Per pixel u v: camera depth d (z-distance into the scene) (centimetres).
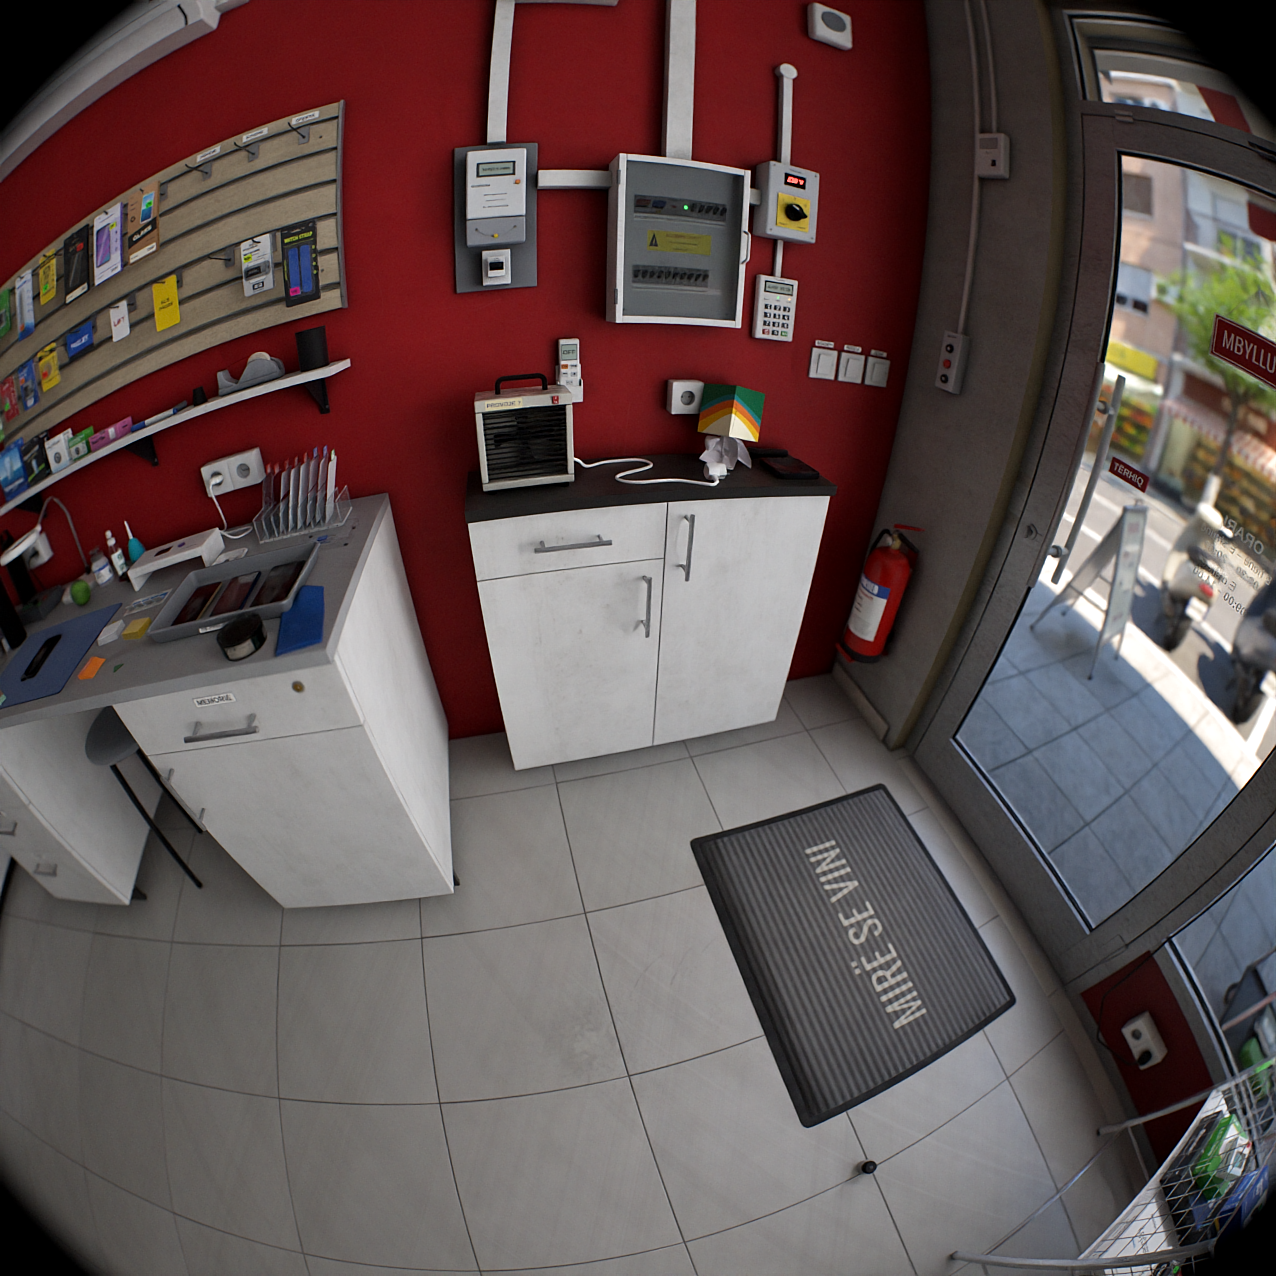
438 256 82.7
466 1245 53.5
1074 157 45.2
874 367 123.1
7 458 50.4
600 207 84.5
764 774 163.6
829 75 63.8
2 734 54.5
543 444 99.9
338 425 99.5
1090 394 73.3
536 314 97.8
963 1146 67.0
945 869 132.5
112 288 50.1
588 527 109.8
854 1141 75.0
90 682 56.4
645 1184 70.6
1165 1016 56.2
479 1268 49.0
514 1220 60.9
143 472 83.8
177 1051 70.1
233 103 35.5
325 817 89.6
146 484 86.0
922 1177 63.2
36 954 65.6
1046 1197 45.1
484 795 154.0
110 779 100.4
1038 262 69.9
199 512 97.3
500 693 131.9
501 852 138.4
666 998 107.6
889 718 169.4
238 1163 52.4
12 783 55.5
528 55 53.7
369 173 64.3
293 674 68.4
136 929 93.4
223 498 98.2
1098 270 59.1
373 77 47.0
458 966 110.6
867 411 133.7
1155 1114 39.0
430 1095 83.0
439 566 130.8
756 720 168.7
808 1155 73.9
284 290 67.8
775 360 118.3
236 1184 47.0
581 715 144.9
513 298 94.0
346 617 76.4
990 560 122.1
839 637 192.1
